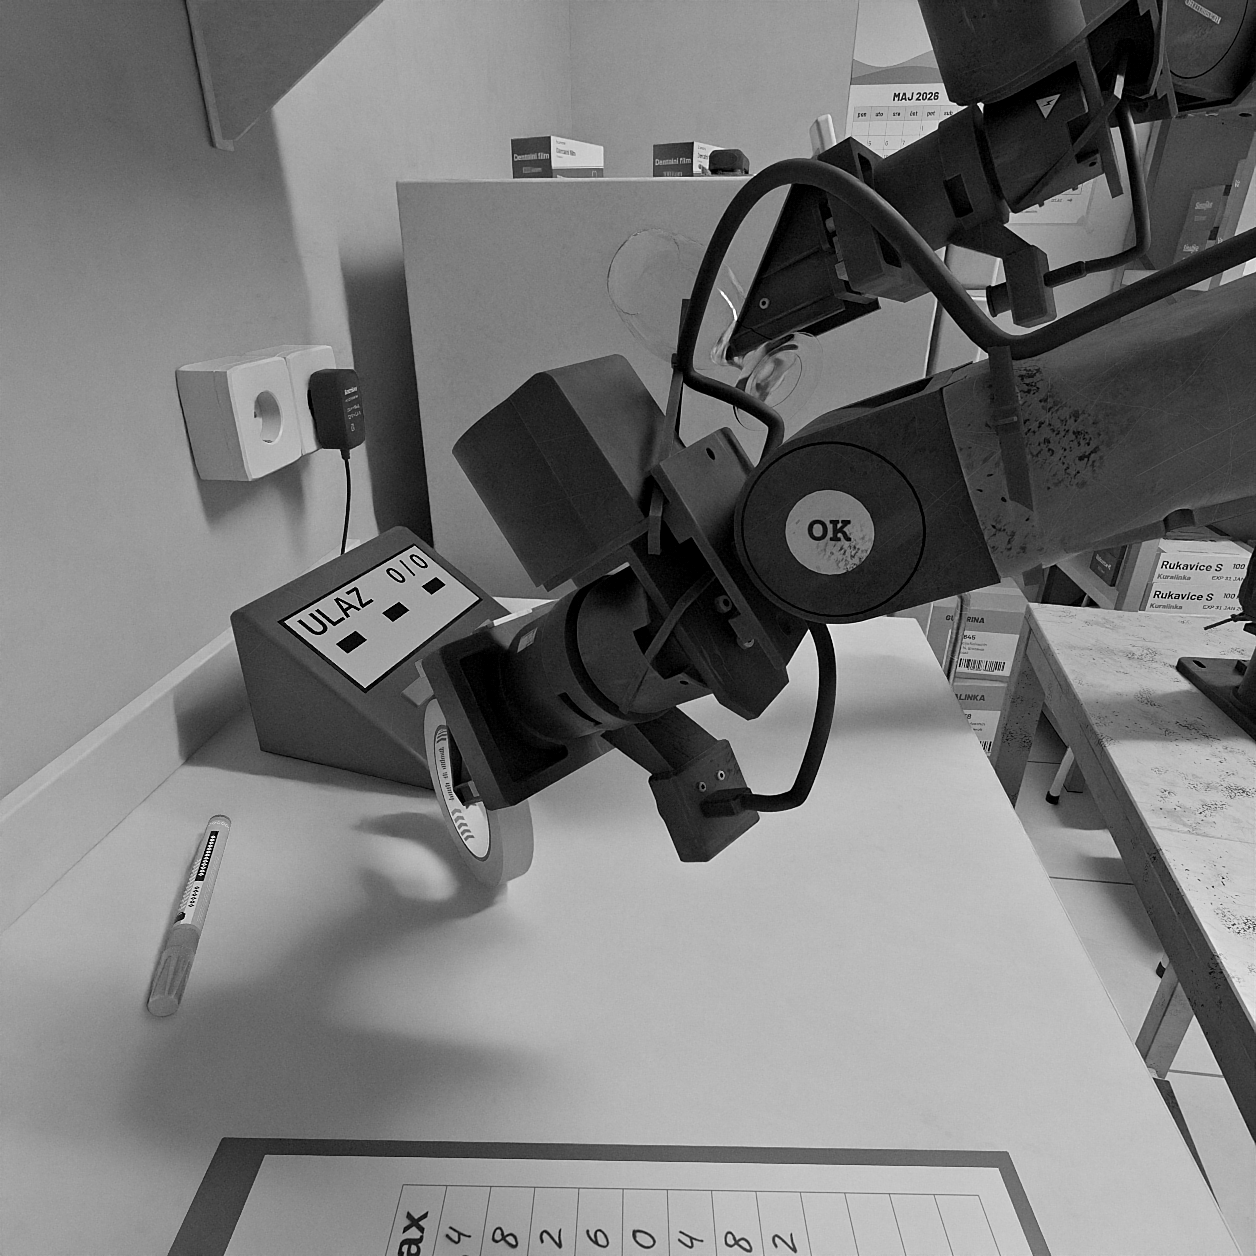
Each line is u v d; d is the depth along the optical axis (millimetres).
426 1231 296
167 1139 331
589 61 1847
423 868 476
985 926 436
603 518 257
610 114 1887
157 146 538
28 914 443
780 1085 353
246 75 579
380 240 892
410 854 487
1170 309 199
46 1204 308
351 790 545
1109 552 1939
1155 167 1788
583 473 254
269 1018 383
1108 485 193
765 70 1814
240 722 624
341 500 832
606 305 777
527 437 258
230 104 588
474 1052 367
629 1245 292
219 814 522
